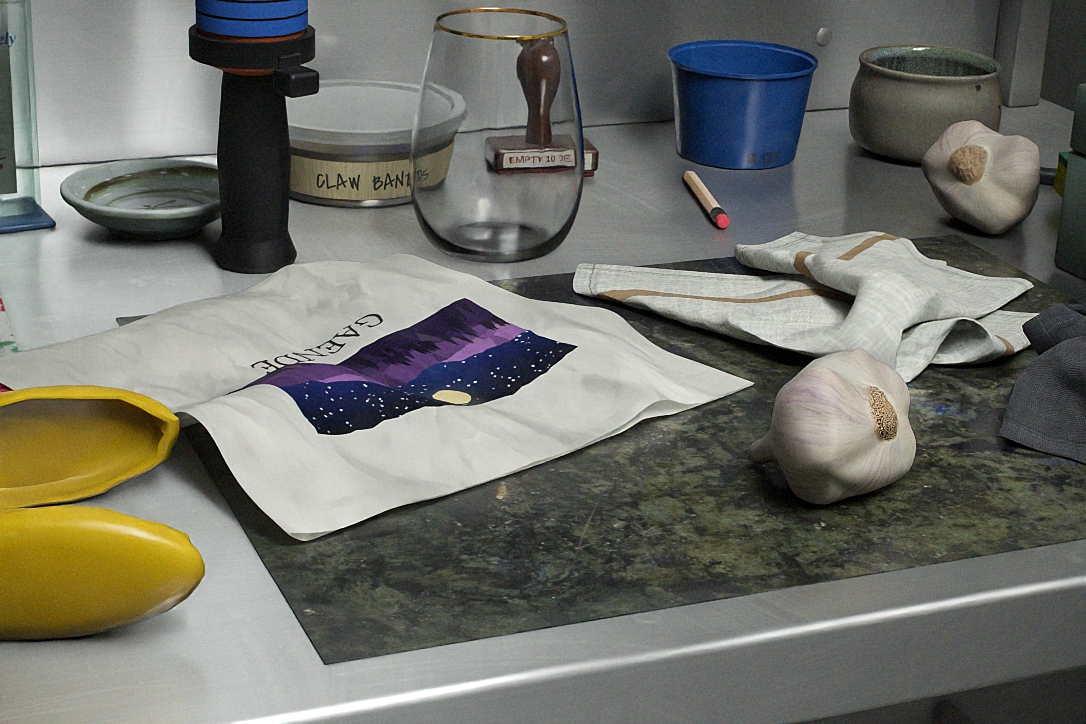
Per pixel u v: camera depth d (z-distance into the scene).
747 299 0.997
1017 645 0.756
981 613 0.743
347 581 0.732
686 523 0.785
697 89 1.222
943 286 1.031
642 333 0.972
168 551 0.678
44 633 0.683
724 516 0.792
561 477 0.820
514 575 0.741
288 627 0.702
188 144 1.217
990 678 0.756
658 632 0.708
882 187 1.213
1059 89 1.539
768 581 0.744
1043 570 0.761
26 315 0.967
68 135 1.188
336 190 1.131
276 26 0.983
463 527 0.775
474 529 0.774
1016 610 0.749
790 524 0.788
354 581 0.732
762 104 1.215
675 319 0.980
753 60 1.287
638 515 0.790
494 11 1.073
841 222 1.147
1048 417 0.872
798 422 0.778
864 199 1.189
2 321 0.952
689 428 0.870
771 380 0.923
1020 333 0.966
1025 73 1.392
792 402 0.781
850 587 0.743
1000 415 0.895
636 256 1.079
